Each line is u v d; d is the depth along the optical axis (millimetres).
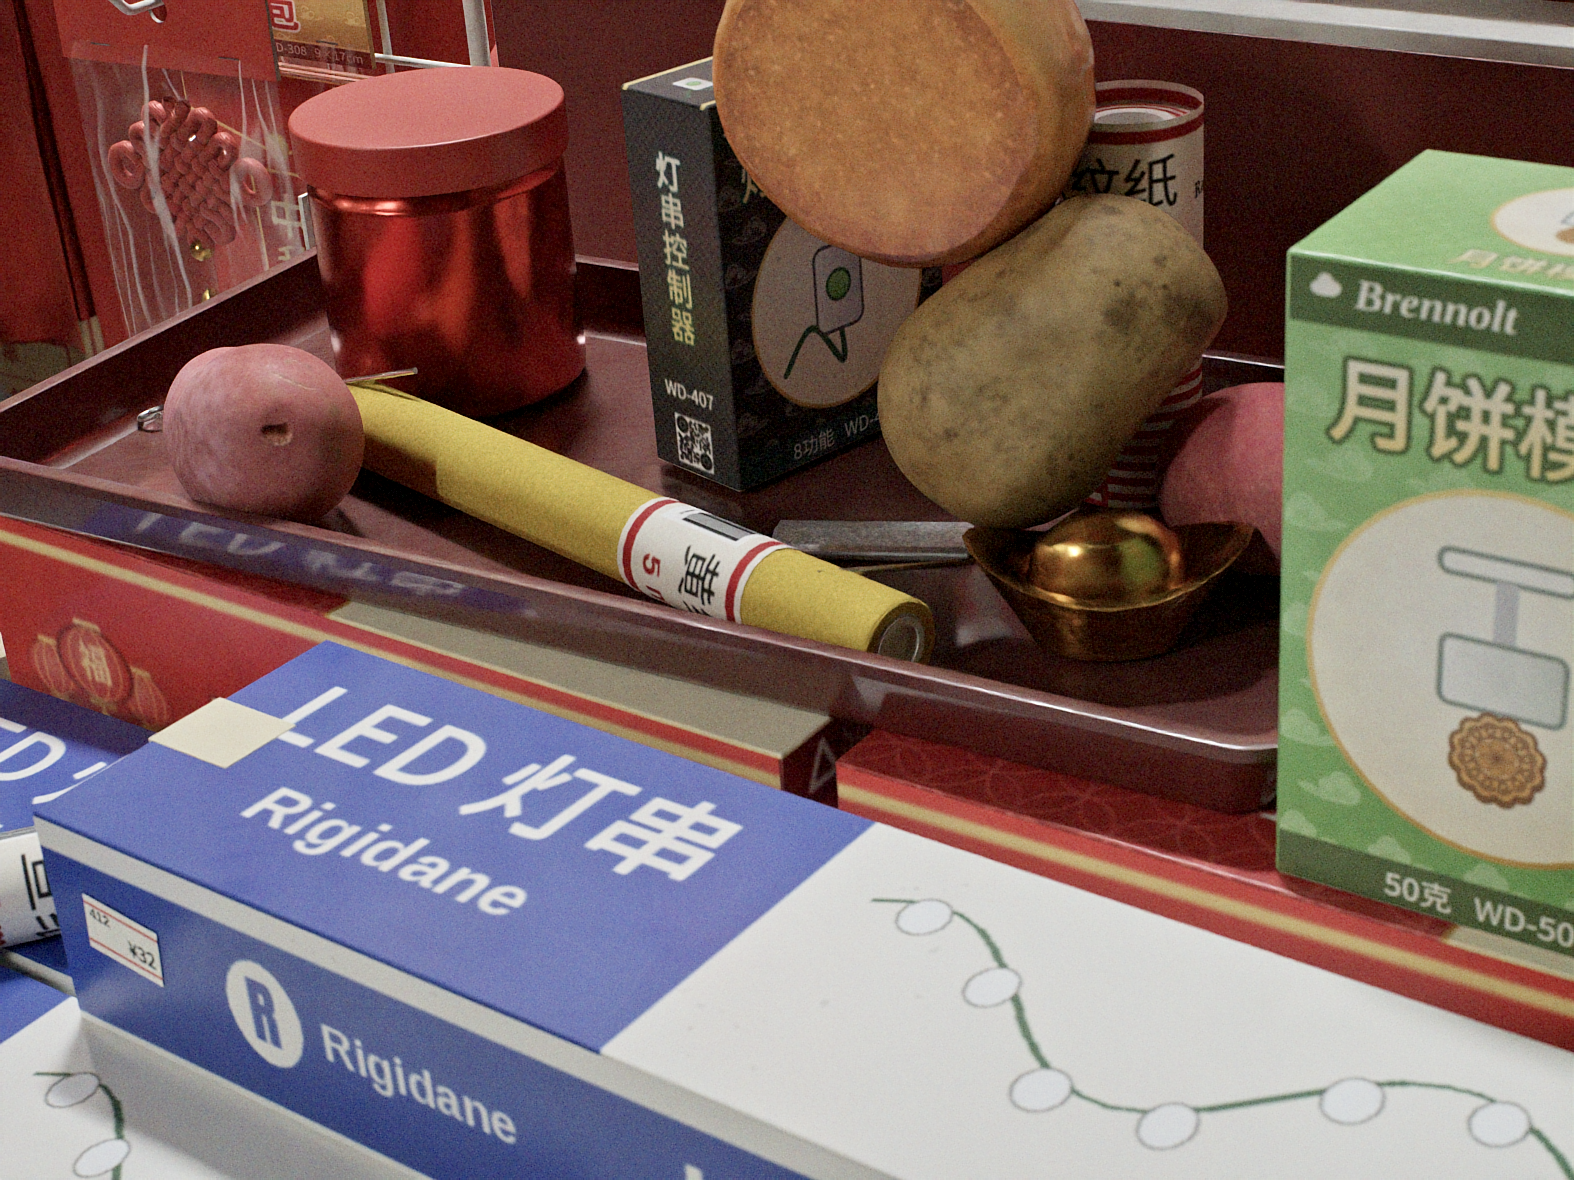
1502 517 515
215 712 658
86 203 2033
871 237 704
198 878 590
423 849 594
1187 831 604
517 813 606
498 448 756
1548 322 492
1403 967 569
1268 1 833
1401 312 509
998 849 625
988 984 533
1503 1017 560
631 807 604
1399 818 560
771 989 537
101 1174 596
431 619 722
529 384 841
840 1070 511
